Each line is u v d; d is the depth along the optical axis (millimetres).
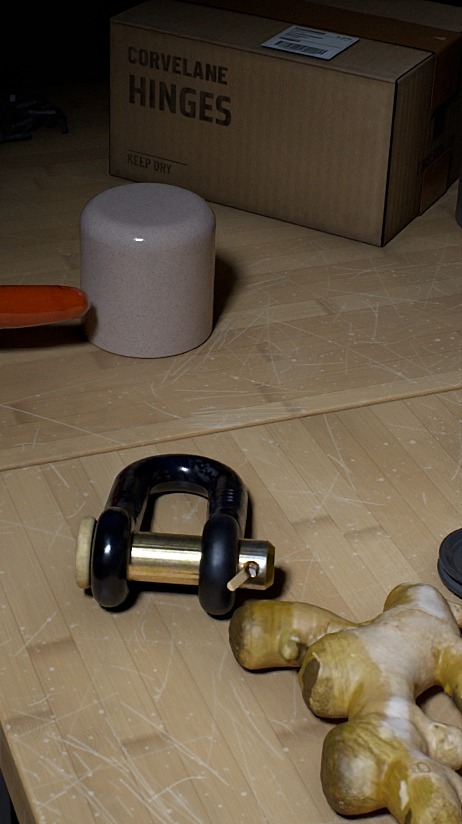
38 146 1175
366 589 723
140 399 863
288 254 1028
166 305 886
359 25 1071
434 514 777
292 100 1027
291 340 927
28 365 891
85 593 714
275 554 744
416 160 1053
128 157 1114
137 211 888
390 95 989
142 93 1085
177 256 874
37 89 1281
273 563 692
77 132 1201
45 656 675
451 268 1018
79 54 1284
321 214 1052
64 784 610
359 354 915
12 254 1014
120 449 822
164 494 784
